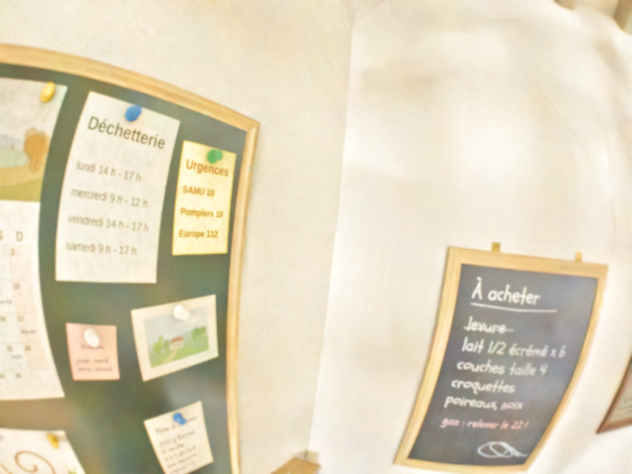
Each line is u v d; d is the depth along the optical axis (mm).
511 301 527
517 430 452
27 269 178
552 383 428
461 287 593
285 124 555
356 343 720
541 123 488
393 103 694
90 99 223
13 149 143
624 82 257
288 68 538
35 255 190
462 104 600
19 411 115
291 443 692
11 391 115
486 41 543
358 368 712
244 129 453
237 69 426
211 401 432
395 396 654
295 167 599
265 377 574
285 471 625
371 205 719
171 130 338
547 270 479
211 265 428
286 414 656
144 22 253
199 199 397
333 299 759
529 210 518
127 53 252
